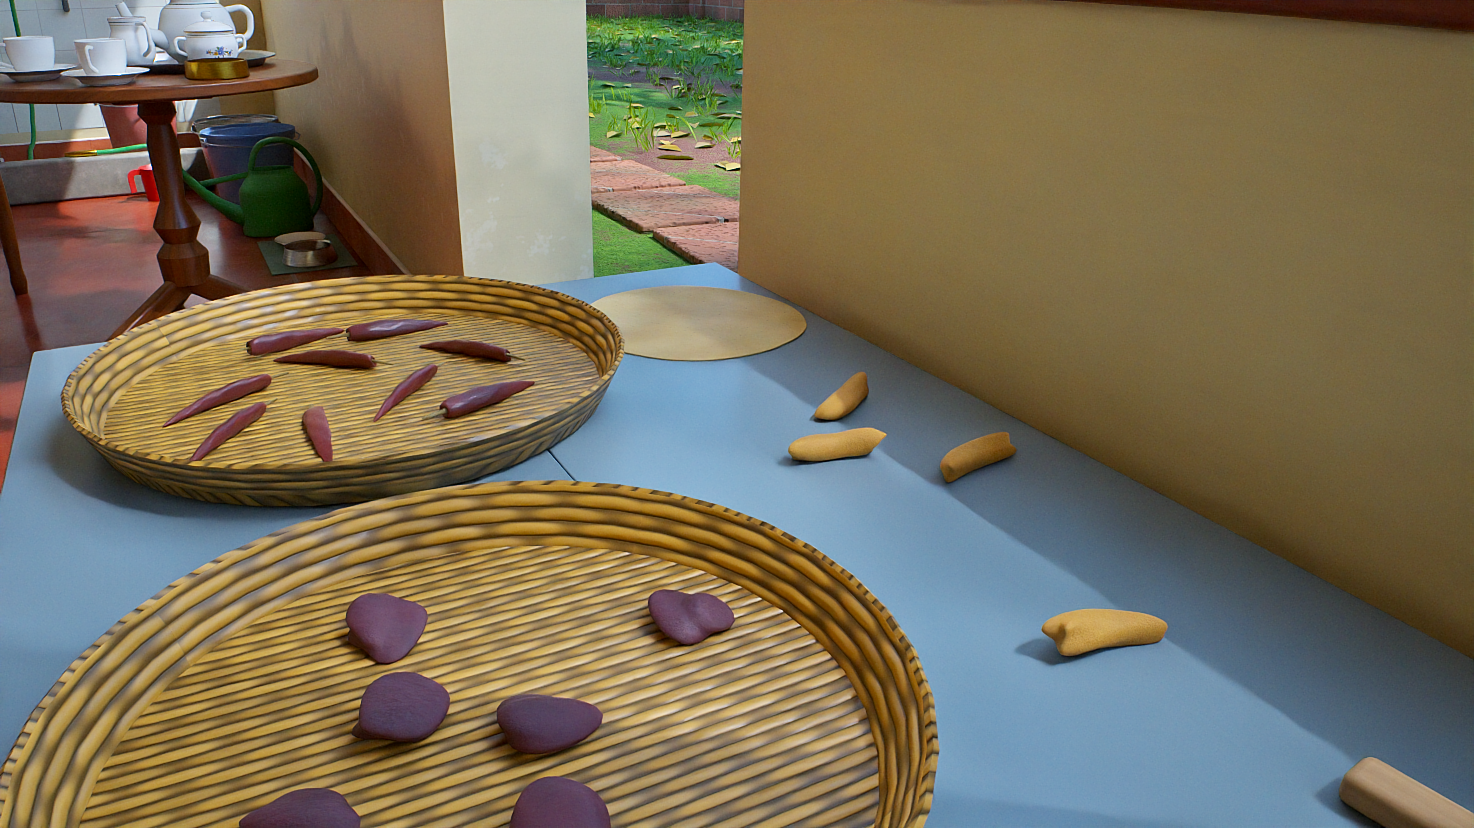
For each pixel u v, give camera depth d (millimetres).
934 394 606
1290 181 461
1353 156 433
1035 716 344
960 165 653
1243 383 501
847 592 367
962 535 455
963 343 682
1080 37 551
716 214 3226
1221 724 341
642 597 396
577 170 1873
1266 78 461
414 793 299
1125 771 321
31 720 286
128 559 419
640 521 425
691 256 2786
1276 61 455
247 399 564
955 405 592
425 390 581
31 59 1739
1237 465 513
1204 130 495
